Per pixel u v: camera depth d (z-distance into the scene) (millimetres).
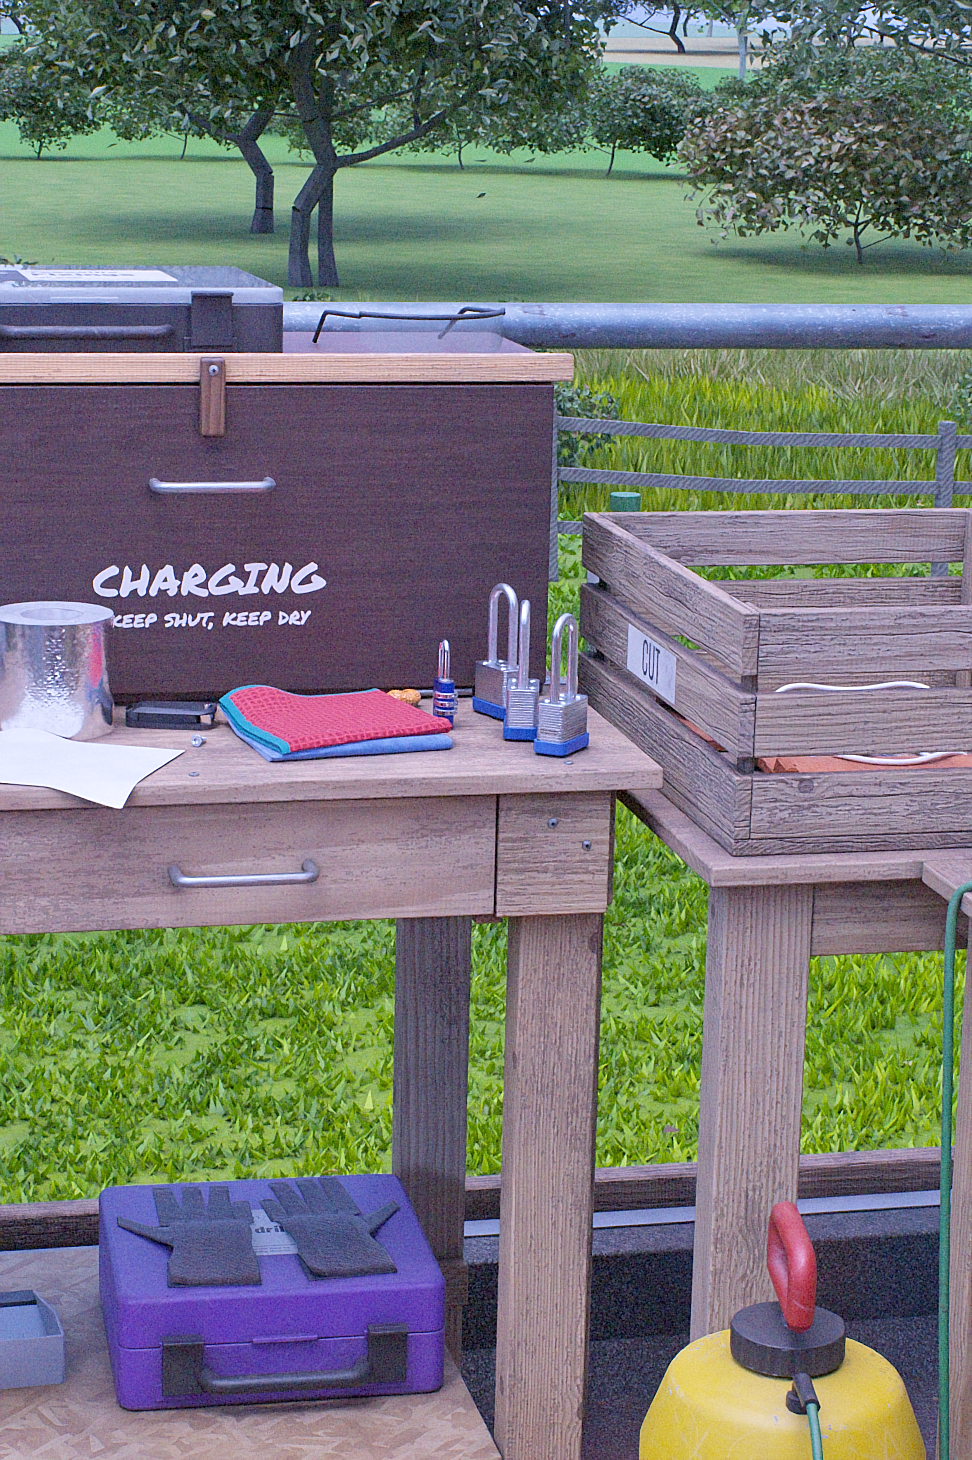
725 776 2421
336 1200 2915
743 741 2388
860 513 2886
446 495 2678
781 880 2395
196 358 2599
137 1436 2661
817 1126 11122
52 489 2598
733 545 2864
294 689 2687
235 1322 2703
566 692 2762
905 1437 2303
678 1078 11532
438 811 2465
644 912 13818
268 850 2440
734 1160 2468
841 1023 12169
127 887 2421
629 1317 3287
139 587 2634
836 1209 3391
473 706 2671
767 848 2414
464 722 2632
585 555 2831
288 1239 2821
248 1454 2633
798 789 2408
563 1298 2616
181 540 2633
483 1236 3298
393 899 2474
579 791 2475
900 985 12728
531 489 2694
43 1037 11853
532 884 2499
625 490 26686
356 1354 2733
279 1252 2790
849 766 2558
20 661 2511
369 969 12798
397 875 2470
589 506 25062
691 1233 3322
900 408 33821
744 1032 2444
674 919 13697
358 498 2660
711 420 32346
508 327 3112
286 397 2626
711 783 2459
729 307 3174
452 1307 3124
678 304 3168
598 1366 3269
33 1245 3241
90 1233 3253
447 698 2591
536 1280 2607
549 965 2543
